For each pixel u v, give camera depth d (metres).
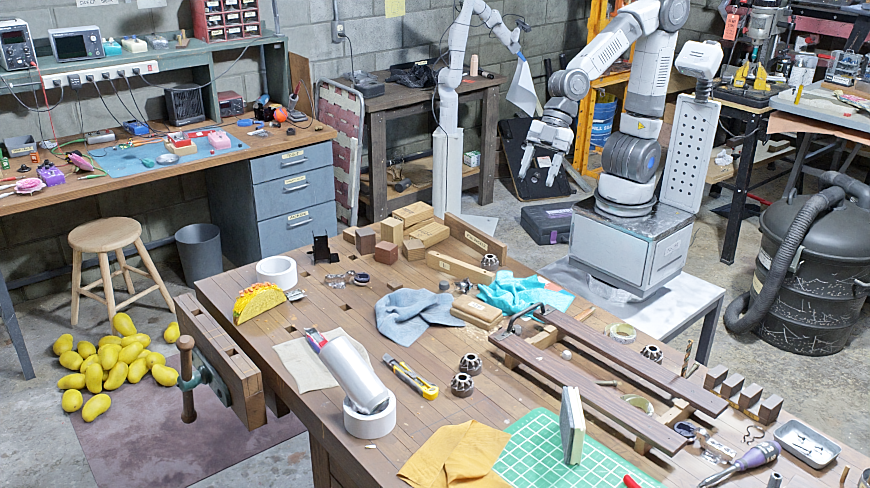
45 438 2.512
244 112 3.452
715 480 1.204
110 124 3.235
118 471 2.374
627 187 1.790
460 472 1.208
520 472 1.237
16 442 2.493
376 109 3.475
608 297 1.891
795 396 2.757
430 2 4.112
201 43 3.187
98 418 2.601
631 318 1.820
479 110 4.693
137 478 2.348
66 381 2.709
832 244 2.711
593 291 1.925
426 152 4.354
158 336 3.067
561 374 1.404
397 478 1.225
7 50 2.668
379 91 3.563
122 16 3.093
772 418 1.355
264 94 3.576
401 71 3.884
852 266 2.725
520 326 1.602
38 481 2.335
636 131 1.762
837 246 2.705
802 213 2.707
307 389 1.427
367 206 3.797
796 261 2.771
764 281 2.997
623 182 1.800
